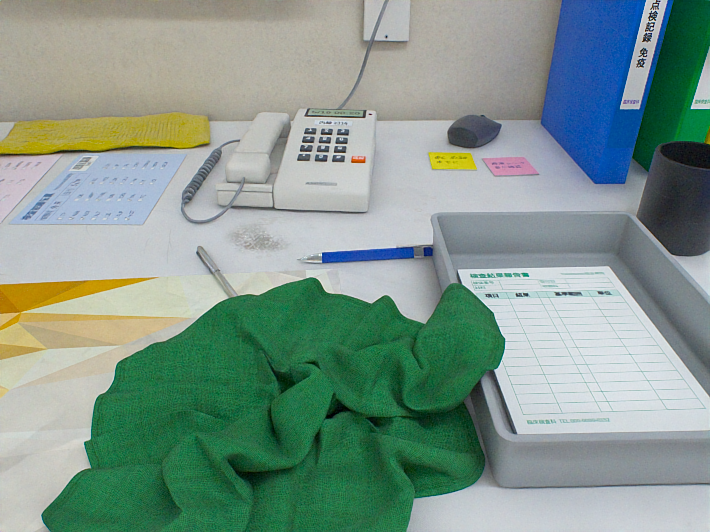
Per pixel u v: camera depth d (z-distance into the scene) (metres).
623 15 0.692
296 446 0.375
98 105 0.976
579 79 0.817
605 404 0.429
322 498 0.362
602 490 0.378
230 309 0.498
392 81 0.971
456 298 0.466
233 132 0.927
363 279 0.581
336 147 0.745
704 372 0.466
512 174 0.793
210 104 0.981
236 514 0.351
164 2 0.899
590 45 0.781
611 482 0.377
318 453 0.390
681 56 0.727
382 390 0.411
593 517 0.362
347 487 0.369
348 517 0.353
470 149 0.873
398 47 0.944
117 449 0.394
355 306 0.538
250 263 0.604
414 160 0.836
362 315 0.528
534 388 0.442
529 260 0.607
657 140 0.783
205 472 0.360
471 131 0.865
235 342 0.489
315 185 0.689
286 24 0.920
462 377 0.394
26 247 0.628
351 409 0.408
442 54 0.951
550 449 0.357
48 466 0.391
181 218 0.685
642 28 0.674
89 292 0.558
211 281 0.575
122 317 0.526
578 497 0.374
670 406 0.428
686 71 0.717
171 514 0.351
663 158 0.596
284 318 0.501
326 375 0.416
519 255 0.612
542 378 0.451
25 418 0.426
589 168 0.789
